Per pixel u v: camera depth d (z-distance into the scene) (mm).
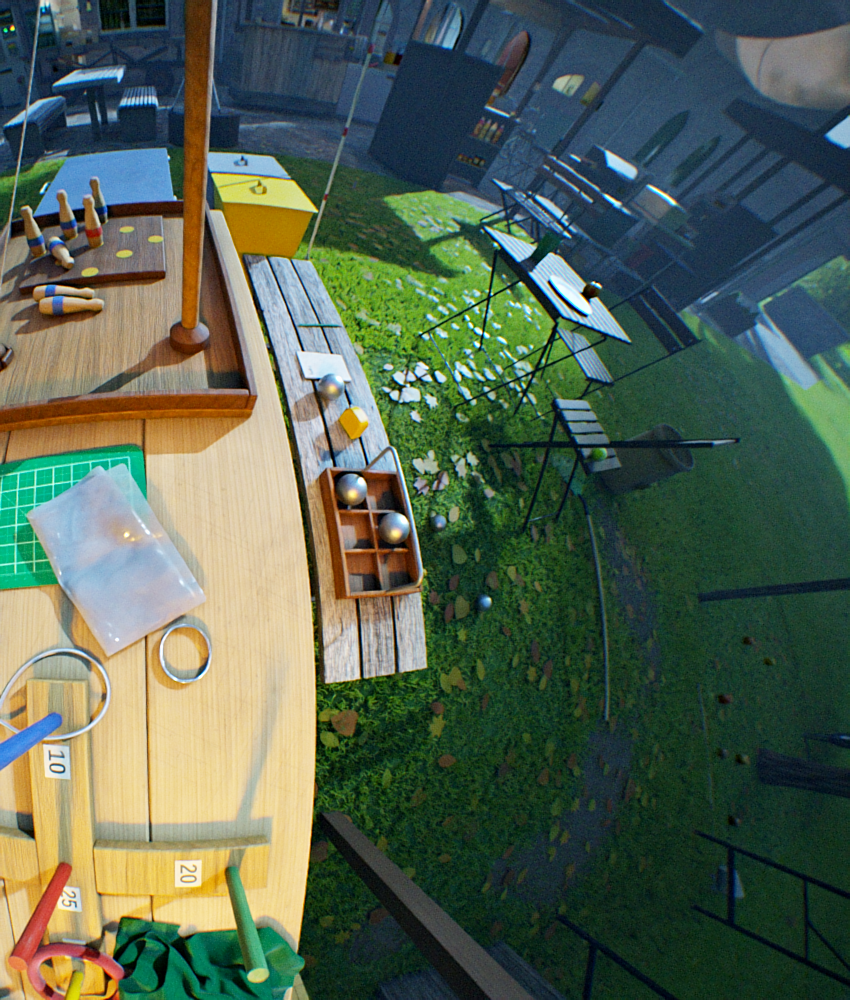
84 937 269
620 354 1489
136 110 2070
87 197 416
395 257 1618
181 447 435
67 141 2597
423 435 1261
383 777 942
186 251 304
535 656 987
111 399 403
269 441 433
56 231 550
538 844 776
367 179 2074
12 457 443
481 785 898
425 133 1632
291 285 937
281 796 330
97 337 469
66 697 347
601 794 781
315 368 827
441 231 1840
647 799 720
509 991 185
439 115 1438
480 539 1147
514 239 733
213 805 331
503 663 1015
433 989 586
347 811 936
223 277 461
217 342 458
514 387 1335
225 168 944
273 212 865
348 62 2085
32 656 379
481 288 1584
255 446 432
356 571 689
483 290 1588
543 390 1337
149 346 460
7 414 414
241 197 848
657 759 765
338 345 861
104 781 343
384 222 1780
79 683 350
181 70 3728
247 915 210
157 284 500
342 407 803
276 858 309
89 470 428
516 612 1048
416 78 1363
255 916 287
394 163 2147
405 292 1514
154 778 342
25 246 567
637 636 954
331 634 672
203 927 287
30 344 474
